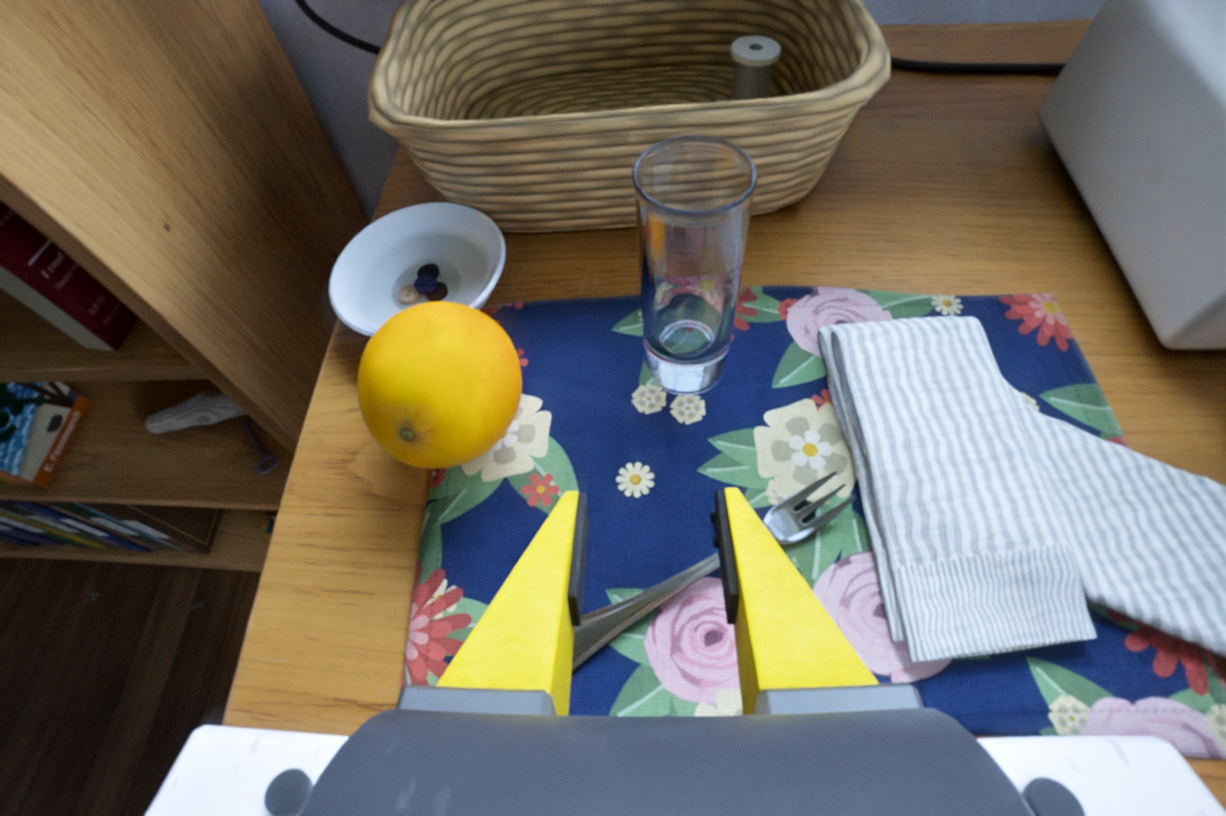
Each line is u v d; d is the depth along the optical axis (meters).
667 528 0.238
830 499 0.238
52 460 0.703
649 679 0.211
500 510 0.248
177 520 0.878
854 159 0.337
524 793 0.053
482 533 0.243
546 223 0.314
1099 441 0.230
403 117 0.259
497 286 0.308
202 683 0.931
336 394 0.284
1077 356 0.260
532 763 0.057
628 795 0.053
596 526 0.241
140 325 0.431
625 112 0.246
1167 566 0.204
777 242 0.308
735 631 0.132
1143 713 0.189
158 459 0.703
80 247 0.298
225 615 0.985
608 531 0.240
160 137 0.343
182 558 0.947
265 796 0.071
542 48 0.378
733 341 0.279
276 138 0.459
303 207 0.504
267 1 0.441
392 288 0.306
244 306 0.430
